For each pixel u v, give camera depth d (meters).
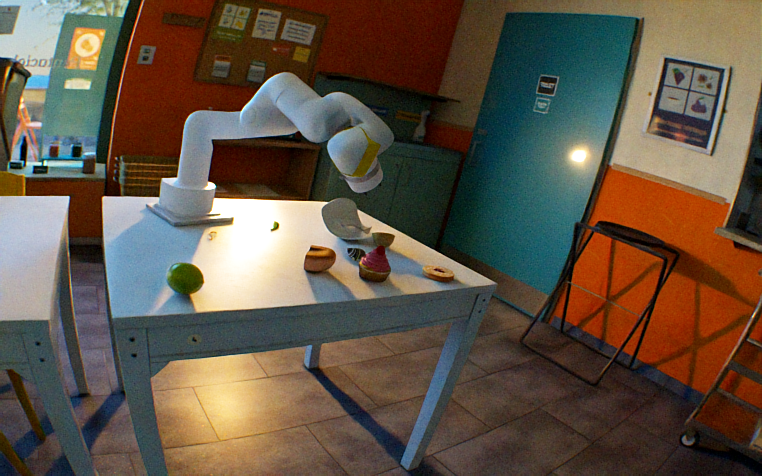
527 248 2.707
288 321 0.729
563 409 1.724
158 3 1.902
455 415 1.579
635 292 2.211
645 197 2.166
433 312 0.949
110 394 1.173
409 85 3.179
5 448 0.564
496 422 1.572
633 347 2.201
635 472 1.319
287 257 0.921
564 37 2.419
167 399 1.262
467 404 1.666
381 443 1.342
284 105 0.826
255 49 2.389
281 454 1.180
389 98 3.101
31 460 0.749
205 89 2.329
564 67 2.443
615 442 1.511
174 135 2.333
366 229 1.193
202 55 2.204
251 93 2.517
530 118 2.661
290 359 1.721
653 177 2.118
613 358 1.939
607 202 2.345
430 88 3.301
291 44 2.509
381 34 2.854
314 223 1.211
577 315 2.489
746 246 1.735
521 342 2.283
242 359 1.630
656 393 1.948
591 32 2.272
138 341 0.567
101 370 1.270
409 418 1.511
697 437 1.446
